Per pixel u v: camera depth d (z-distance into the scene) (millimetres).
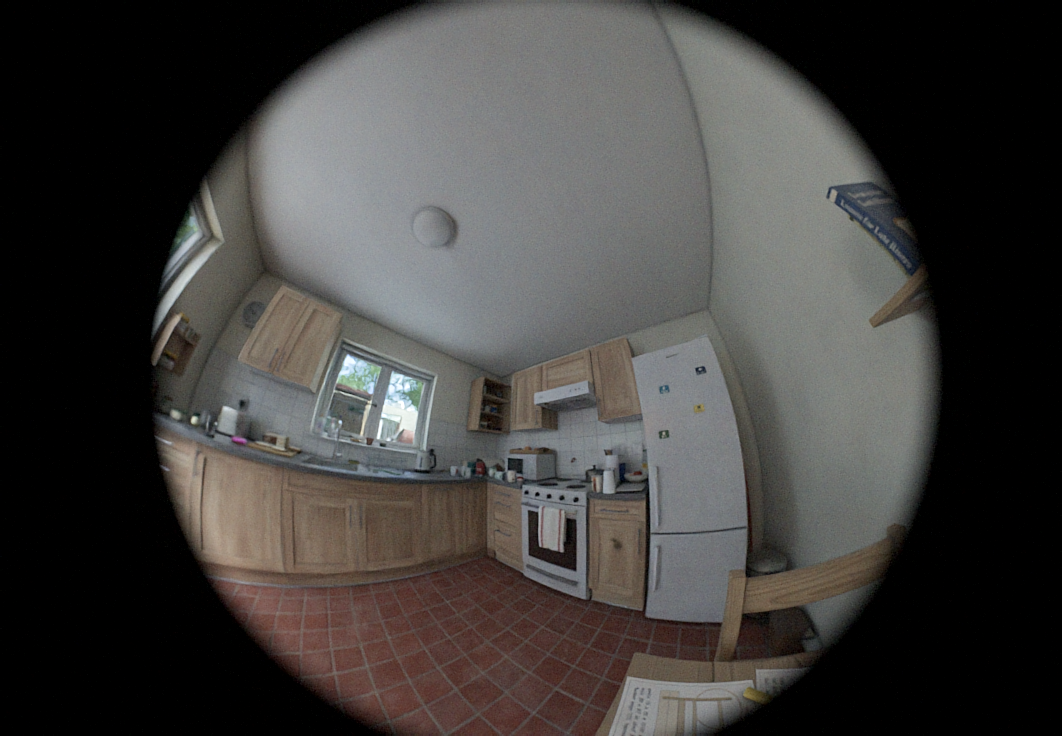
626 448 1573
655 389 1050
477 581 978
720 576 433
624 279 1282
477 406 2287
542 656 356
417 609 528
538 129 436
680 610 443
